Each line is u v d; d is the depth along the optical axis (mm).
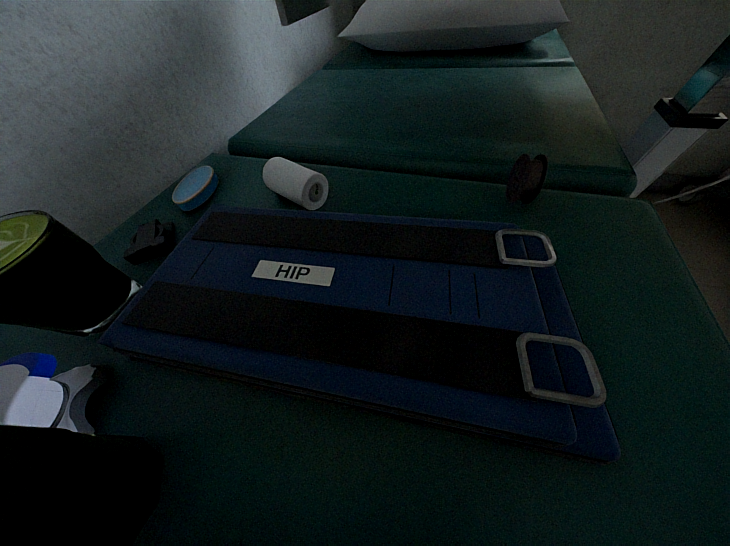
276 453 146
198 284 191
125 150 367
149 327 169
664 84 836
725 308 767
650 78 836
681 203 1034
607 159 289
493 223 200
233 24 486
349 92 510
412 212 266
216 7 447
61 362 198
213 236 220
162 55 385
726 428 134
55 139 300
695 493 121
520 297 158
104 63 326
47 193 303
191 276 197
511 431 120
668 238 216
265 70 589
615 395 148
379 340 147
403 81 518
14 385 141
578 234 226
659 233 218
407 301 164
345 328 154
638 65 821
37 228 167
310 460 143
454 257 180
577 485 126
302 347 149
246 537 126
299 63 702
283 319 162
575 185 289
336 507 129
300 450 146
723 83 306
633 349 163
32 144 284
